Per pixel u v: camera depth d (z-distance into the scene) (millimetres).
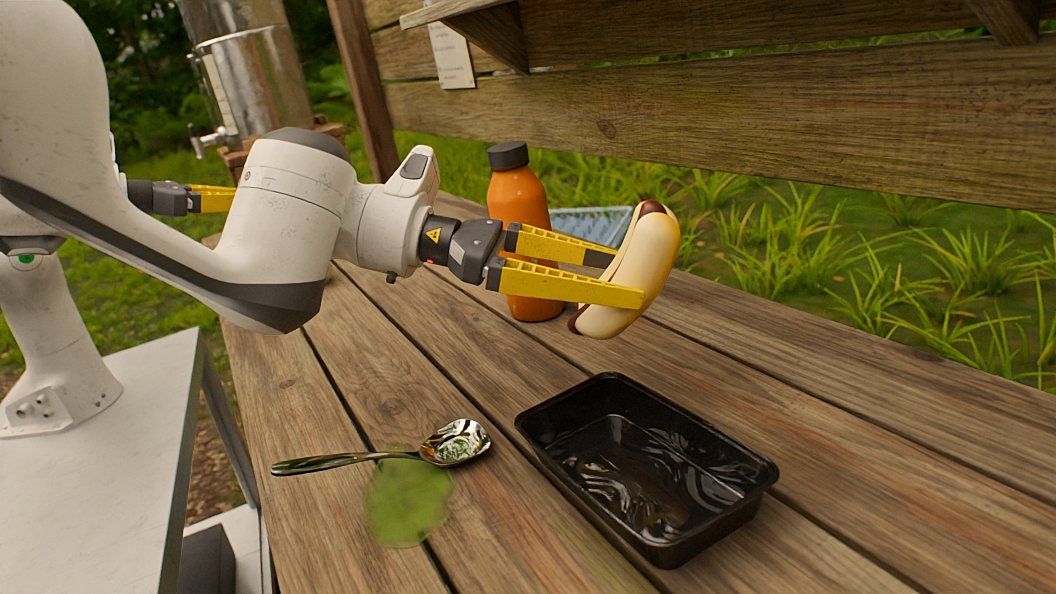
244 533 1426
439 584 428
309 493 553
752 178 3086
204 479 1916
